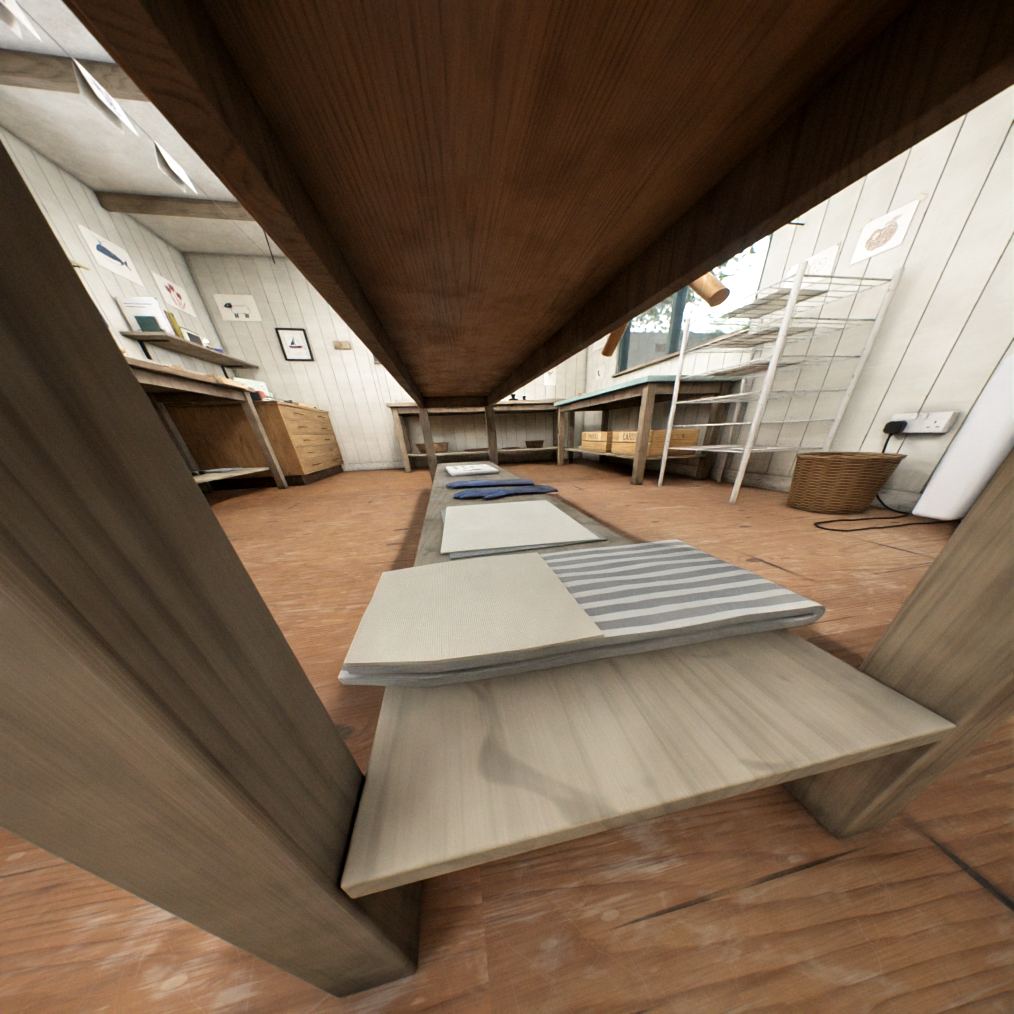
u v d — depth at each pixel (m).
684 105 0.215
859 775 0.236
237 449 2.246
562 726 0.189
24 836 0.078
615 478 2.200
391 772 0.167
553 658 0.233
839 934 0.213
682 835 0.267
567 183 0.280
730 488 1.704
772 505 1.321
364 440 3.327
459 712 0.201
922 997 0.189
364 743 0.359
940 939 0.209
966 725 0.182
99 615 0.061
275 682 0.110
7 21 0.836
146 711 0.068
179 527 0.082
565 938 0.216
